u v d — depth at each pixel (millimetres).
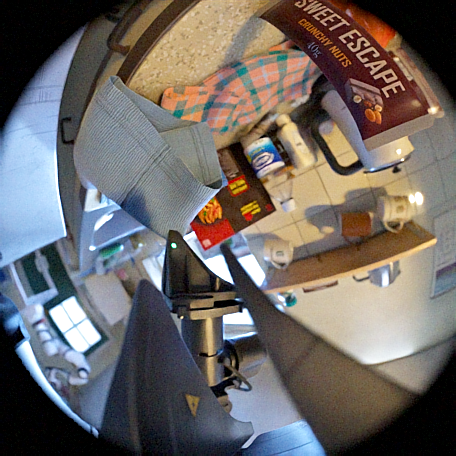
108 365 1716
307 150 347
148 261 1371
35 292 1241
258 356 188
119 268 1320
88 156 120
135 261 1392
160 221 182
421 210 344
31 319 457
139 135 138
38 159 78
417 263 394
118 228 709
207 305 168
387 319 510
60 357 1114
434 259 344
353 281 556
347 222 412
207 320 167
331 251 558
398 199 322
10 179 56
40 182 100
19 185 73
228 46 104
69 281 1844
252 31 89
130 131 129
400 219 329
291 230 613
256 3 53
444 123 185
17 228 105
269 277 632
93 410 683
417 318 419
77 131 247
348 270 404
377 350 570
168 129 176
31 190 94
